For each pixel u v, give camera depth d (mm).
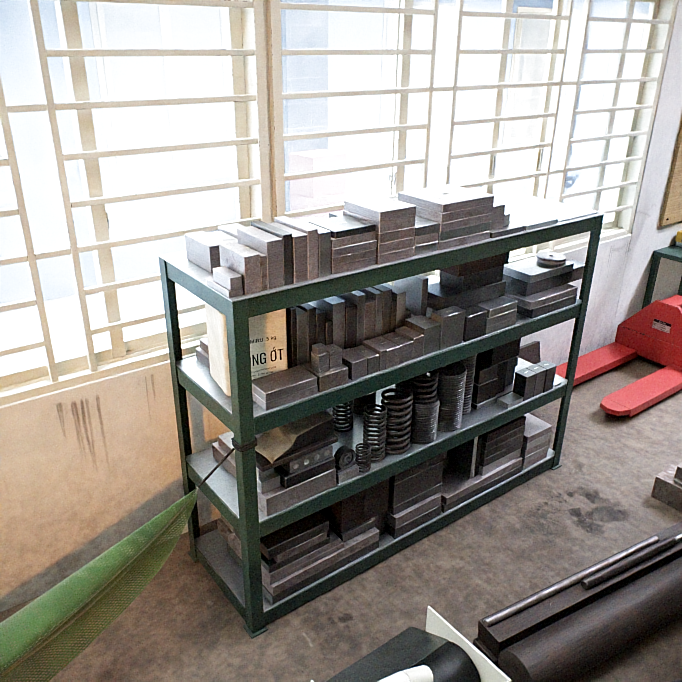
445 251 2130
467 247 2194
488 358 2679
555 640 2019
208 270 1912
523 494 2918
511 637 2070
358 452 2268
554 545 2626
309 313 2056
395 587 2416
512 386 2831
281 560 2207
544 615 2142
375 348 2152
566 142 3308
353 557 2428
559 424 3048
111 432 2305
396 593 2390
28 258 1954
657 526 2736
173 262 1990
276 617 2261
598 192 3682
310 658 2136
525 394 2750
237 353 1774
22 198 1888
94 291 2110
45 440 2169
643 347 4048
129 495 2441
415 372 2255
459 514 2743
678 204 4120
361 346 2192
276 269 1779
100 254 2118
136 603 2333
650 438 3340
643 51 3420
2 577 2246
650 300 4299
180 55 2017
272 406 1936
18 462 2139
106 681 2051
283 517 2110
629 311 4267
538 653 1977
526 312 2601
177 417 2287
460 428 2564
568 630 2054
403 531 2561
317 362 2014
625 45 3373
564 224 2480
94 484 2336
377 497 2450
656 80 3580
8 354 2017
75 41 1866
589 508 2836
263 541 2188
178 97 2072
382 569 2497
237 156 2321
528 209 2633
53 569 2355
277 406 1947
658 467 3114
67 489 2279
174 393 2251
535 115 3088
